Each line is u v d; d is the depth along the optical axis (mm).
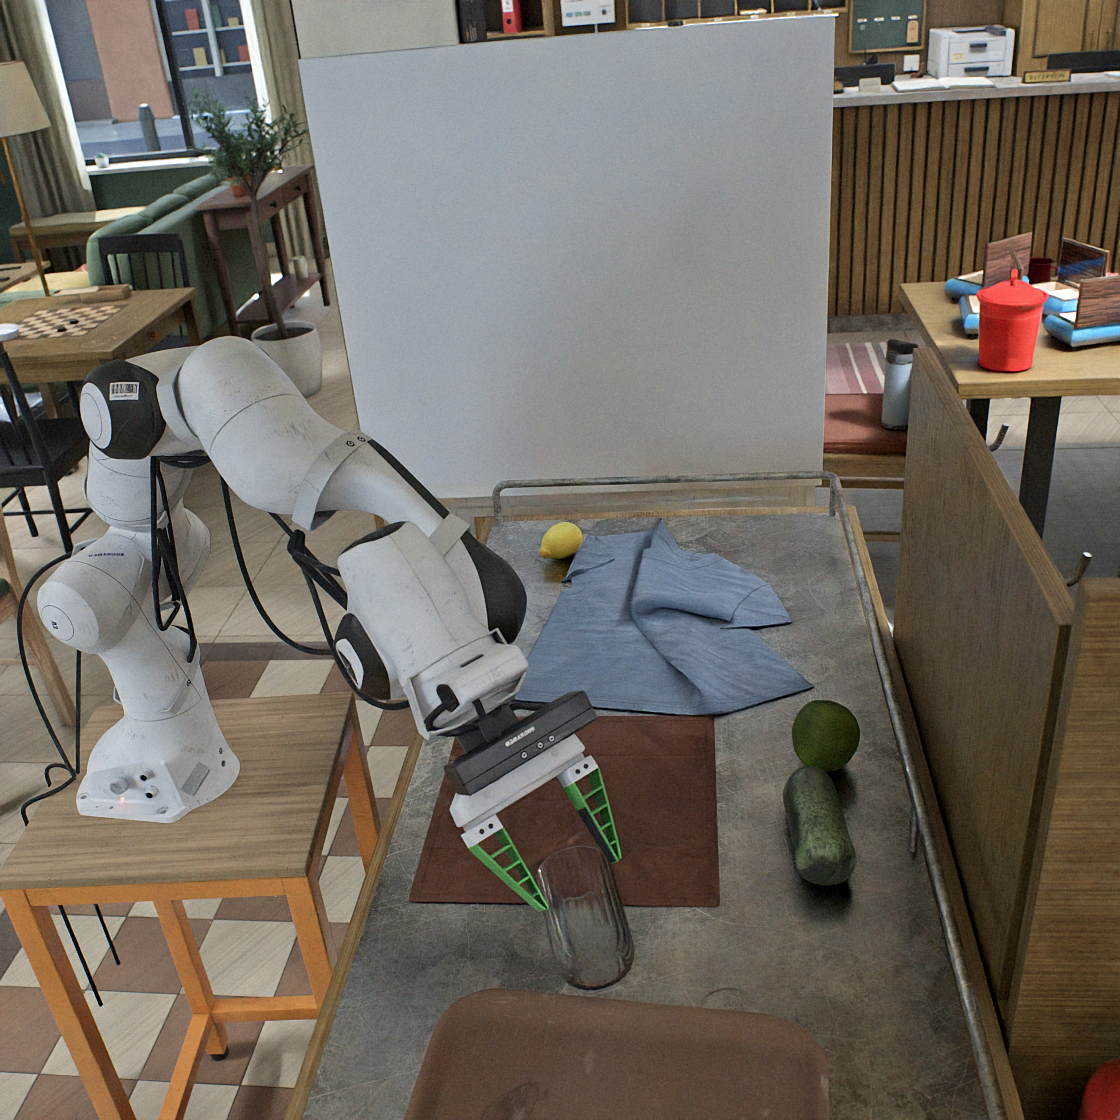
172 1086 1946
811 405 2037
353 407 5206
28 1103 2096
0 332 4050
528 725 891
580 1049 934
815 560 1614
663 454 2110
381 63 1823
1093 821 791
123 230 5211
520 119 1846
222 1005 2094
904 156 5072
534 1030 954
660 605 1503
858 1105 870
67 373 3859
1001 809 926
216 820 1527
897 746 1245
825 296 1940
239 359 1110
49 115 7505
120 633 1388
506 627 1061
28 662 3089
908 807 1157
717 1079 898
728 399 2046
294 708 1741
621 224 1913
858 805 1166
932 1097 870
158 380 1142
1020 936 873
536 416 2096
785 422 2057
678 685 1373
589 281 1966
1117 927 836
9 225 8109
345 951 1054
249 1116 2039
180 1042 2195
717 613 1484
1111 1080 807
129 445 1151
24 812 1599
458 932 1061
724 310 1968
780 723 1296
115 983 2338
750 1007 960
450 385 2082
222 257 5746
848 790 1187
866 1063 902
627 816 1180
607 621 1513
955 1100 866
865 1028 931
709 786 1210
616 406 2072
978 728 1002
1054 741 781
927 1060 899
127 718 1516
